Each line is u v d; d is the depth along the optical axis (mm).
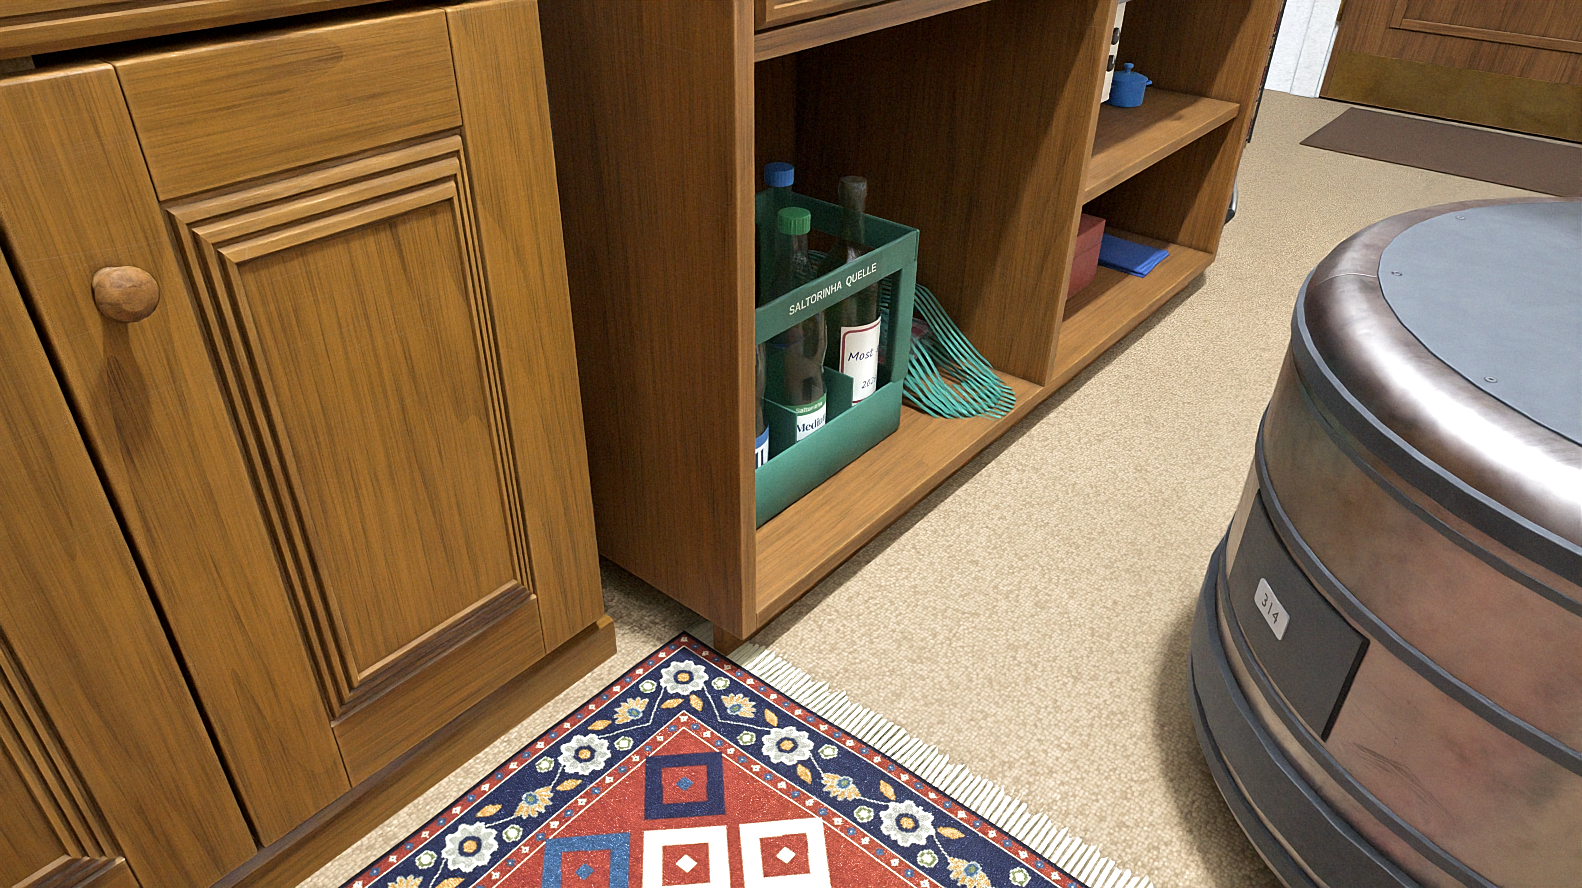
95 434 561
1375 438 611
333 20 597
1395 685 628
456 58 645
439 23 629
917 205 1339
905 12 814
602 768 897
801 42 731
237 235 573
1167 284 1604
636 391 907
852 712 960
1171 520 1214
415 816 859
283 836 783
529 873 811
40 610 572
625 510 1001
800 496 1114
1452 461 566
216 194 567
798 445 1073
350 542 704
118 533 589
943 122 1264
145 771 657
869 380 1169
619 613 1067
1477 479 553
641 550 1013
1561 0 2398
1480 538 558
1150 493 1259
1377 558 625
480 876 808
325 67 585
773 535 1066
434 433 726
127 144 522
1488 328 650
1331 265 750
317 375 640
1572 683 538
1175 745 934
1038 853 833
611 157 799
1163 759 920
